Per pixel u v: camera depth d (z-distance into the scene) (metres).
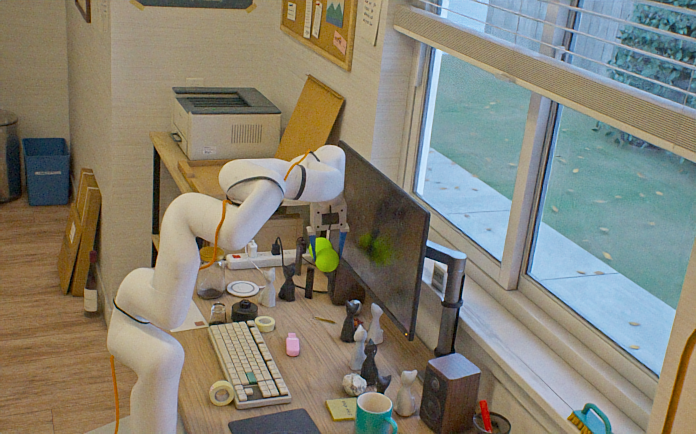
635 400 1.764
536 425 1.905
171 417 1.775
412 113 2.619
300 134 3.022
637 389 1.804
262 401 1.996
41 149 5.116
